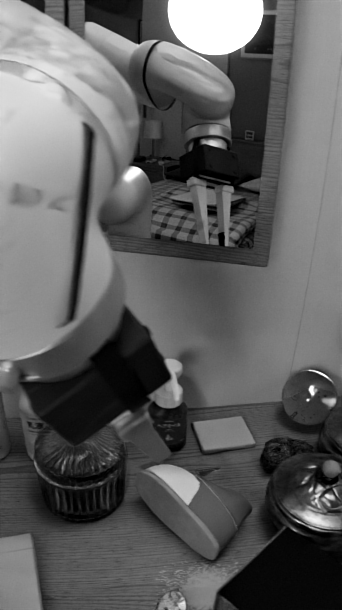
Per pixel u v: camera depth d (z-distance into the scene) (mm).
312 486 473
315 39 484
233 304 631
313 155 549
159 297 611
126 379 224
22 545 467
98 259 182
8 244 140
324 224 595
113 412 239
